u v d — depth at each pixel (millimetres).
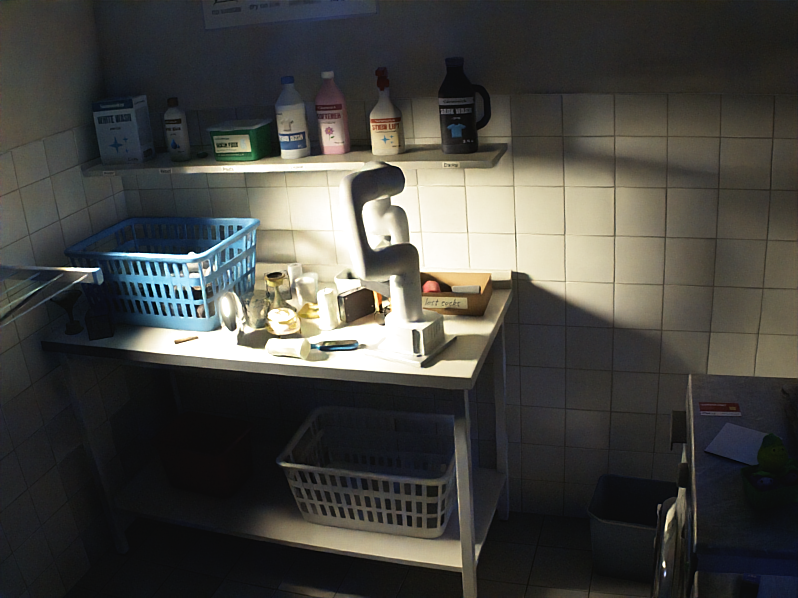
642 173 2235
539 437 2662
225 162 2414
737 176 2148
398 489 2638
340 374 2059
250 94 2535
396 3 2281
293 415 2956
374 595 2461
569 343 2501
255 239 2521
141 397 2966
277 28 2423
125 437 2868
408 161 2186
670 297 2342
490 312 2304
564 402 2584
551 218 2371
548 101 2245
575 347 2500
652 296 2359
